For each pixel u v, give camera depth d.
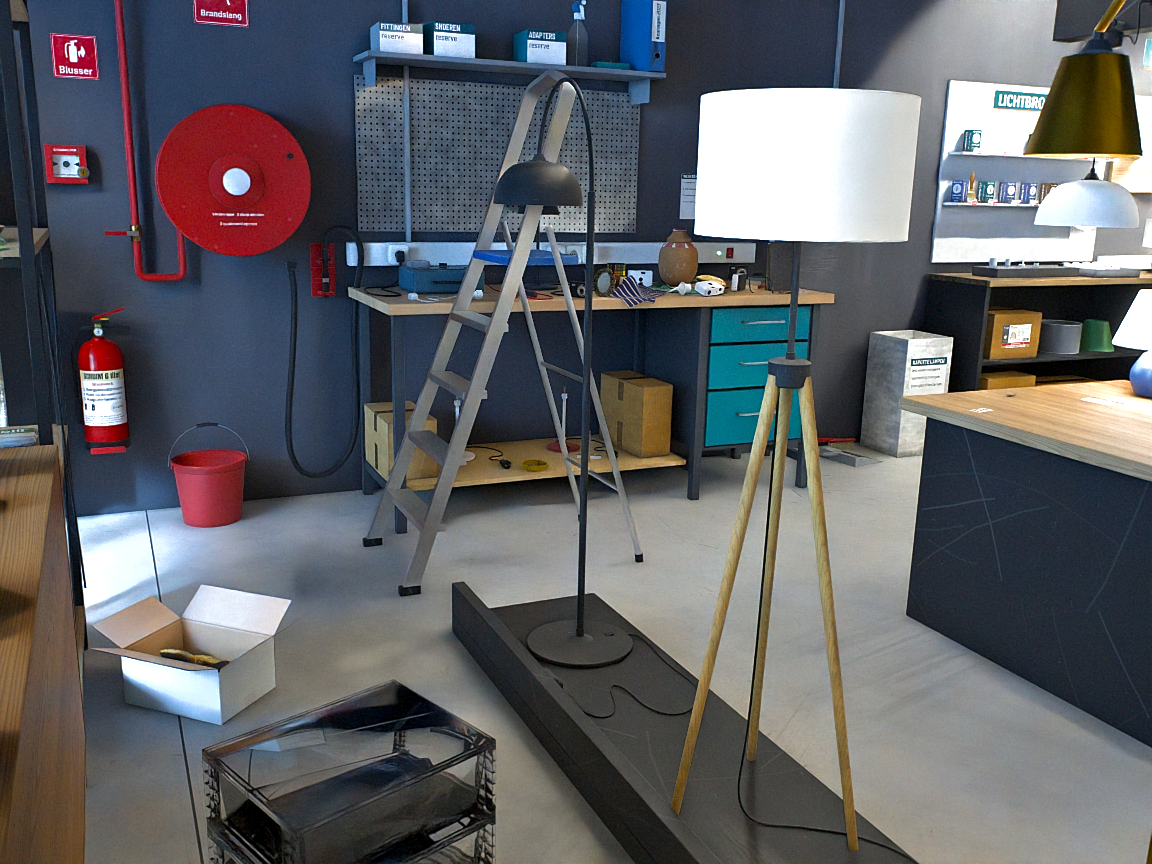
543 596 3.485
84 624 2.882
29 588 1.373
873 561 3.895
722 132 1.764
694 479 4.581
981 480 3.057
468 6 4.357
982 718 2.741
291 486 4.507
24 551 1.507
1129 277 5.759
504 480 4.235
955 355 5.539
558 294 4.245
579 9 4.366
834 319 5.502
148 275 4.034
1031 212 5.877
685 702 2.662
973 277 5.483
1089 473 2.716
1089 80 1.284
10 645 1.206
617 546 3.989
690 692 2.716
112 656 2.972
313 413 4.475
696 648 3.118
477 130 4.467
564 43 4.307
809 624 3.312
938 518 3.230
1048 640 2.879
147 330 4.128
